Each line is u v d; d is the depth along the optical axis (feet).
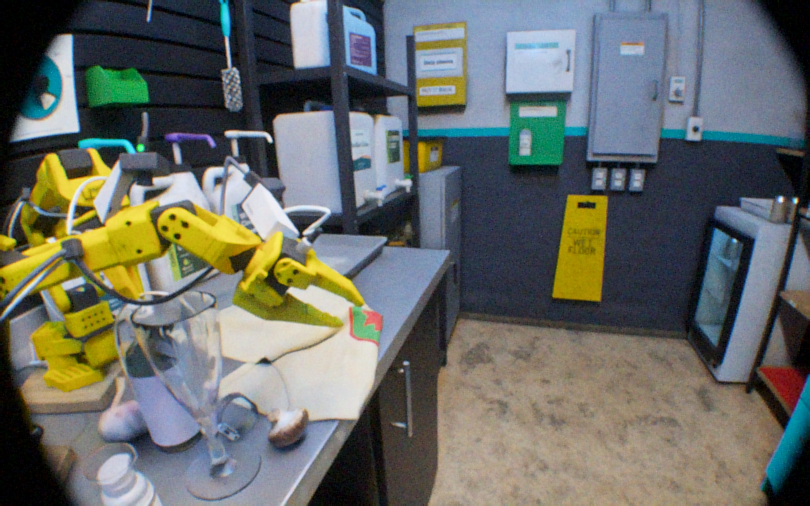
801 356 5.347
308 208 1.032
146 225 0.784
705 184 6.162
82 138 2.096
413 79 5.209
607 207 6.763
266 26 3.711
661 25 5.310
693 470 4.166
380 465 2.317
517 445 4.838
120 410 1.188
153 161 1.064
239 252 0.912
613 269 7.081
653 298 7.035
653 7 5.529
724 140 5.853
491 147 6.989
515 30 6.241
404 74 6.985
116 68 2.289
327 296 2.354
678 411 5.199
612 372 6.241
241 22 3.251
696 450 4.460
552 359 6.704
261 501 1.021
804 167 4.228
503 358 6.789
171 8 2.591
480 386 6.050
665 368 6.236
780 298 4.820
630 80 5.705
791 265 4.806
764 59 5.228
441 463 4.605
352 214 3.573
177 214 0.805
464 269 7.913
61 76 1.843
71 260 0.714
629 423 5.070
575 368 6.413
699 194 6.241
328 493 2.510
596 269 6.964
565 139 6.598
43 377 1.343
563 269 7.134
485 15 6.287
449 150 7.216
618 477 4.221
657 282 6.922
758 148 5.714
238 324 1.993
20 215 1.750
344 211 3.582
